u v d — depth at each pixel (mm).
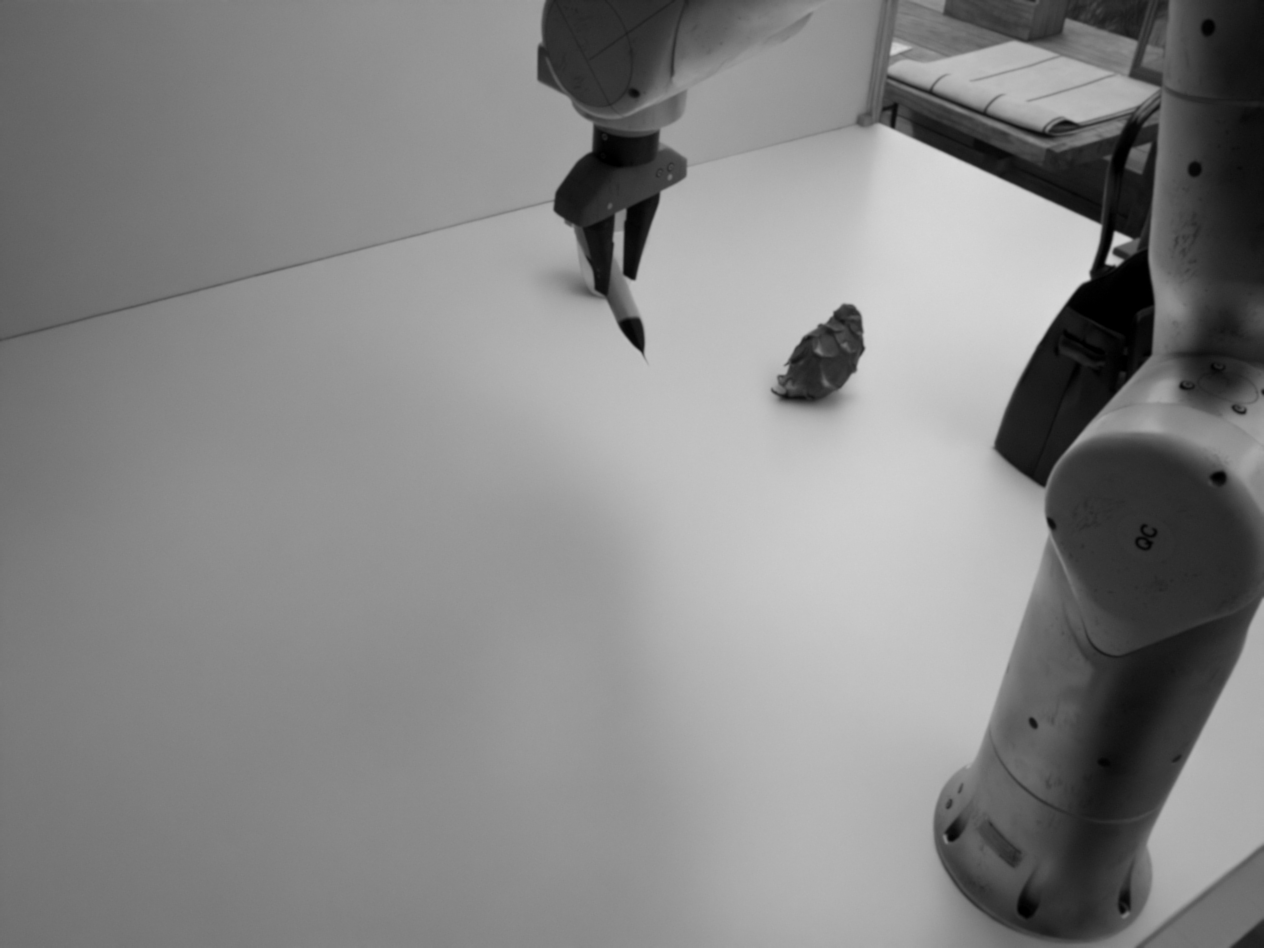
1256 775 902
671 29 683
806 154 1930
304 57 1439
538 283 1550
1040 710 709
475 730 931
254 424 1276
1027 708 721
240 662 988
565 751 914
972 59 2359
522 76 1624
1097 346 1101
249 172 1478
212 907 802
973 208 1761
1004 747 757
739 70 1836
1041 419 1178
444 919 796
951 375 1373
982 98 2113
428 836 850
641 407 1311
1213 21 534
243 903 804
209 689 963
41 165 1336
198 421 1280
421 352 1403
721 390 1341
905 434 1273
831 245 1653
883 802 878
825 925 795
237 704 950
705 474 1210
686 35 686
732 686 972
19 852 835
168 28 1333
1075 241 1671
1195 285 596
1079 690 676
